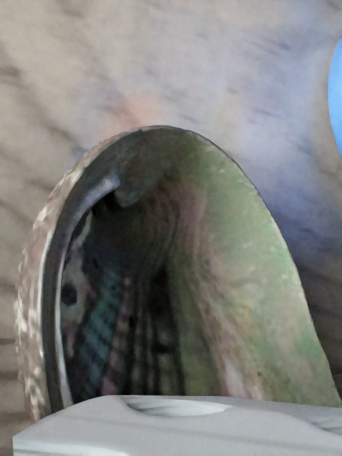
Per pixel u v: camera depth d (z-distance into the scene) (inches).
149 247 6.49
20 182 6.02
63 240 5.17
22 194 6.02
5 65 6.05
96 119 6.53
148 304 6.52
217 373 6.79
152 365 6.52
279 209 7.81
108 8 6.73
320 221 8.19
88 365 6.07
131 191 6.11
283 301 6.93
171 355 6.62
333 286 8.21
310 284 7.99
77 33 6.50
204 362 6.75
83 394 5.98
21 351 5.13
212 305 6.80
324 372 7.10
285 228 7.84
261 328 6.91
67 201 5.16
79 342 6.03
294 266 6.86
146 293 6.51
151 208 6.42
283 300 6.93
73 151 6.35
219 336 6.81
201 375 6.73
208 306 6.79
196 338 6.73
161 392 6.54
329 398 7.14
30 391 5.07
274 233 6.78
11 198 5.96
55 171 6.23
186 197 6.52
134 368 6.41
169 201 6.47
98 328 6.18
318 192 8.22
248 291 6.88
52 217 5.08
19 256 5.94
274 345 6.95
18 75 6.11
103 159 5.41
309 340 7.02
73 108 6.39
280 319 6.94
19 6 6.19
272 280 6.90
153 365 6.52
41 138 6.18
